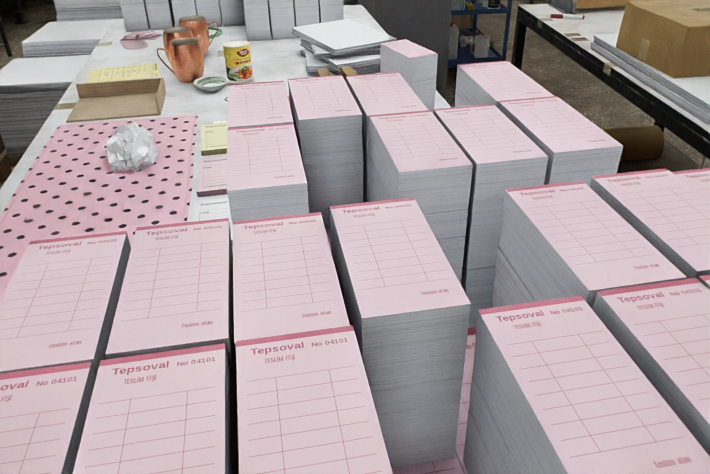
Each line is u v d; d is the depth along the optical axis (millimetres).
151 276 434
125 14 2233
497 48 5339
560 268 450
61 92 3137
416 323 402
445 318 405
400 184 585
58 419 328
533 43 5452
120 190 1200
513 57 2855
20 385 350
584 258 444
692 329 374
